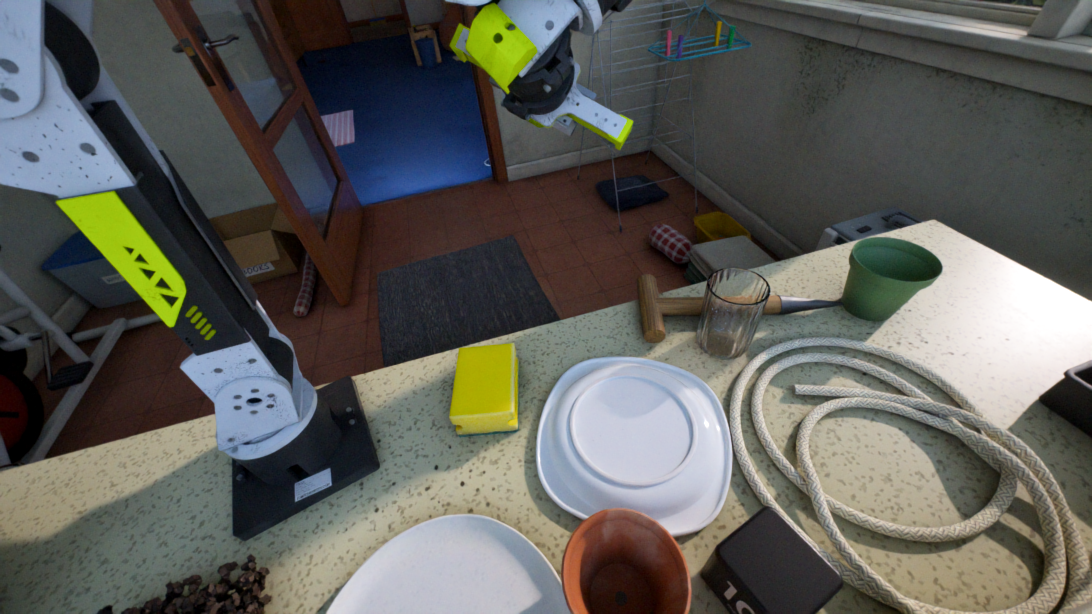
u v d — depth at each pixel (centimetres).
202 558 40.4
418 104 387.1
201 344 31.6
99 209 24.0
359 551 39.4
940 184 113.6
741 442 42.3
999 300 53.5
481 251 204.1
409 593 35.8
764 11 153.3
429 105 381.6
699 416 43.6
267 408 37.6
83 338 183.0
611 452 41.7
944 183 112.6
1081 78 83.1
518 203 235.6
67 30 22.1
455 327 167.6
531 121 39.5
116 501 45.7
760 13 155.3
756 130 174.9
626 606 33.9
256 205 227.6
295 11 594.8
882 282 47.8
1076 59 81.2
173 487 46.2
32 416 138.2
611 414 44.8
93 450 50.9
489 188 252.3
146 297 27.9
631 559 35.1
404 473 44.7
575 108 38.1
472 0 24.7
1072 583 31.9
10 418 132.9
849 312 54.3
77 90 22.3
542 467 43.0
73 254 189.5
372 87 446.6
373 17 756.4
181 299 28.8
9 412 133.0
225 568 35.1
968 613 31.1
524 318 167.3
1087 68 80.2
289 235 210.6
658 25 222.1
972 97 102.0
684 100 219.7
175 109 190.8
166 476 47.3
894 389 46.0
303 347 169.0
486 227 220.7
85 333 182.8
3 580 40.8
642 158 260.6
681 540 37.4
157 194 26.1
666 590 31.0
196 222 30.5
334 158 212.6
